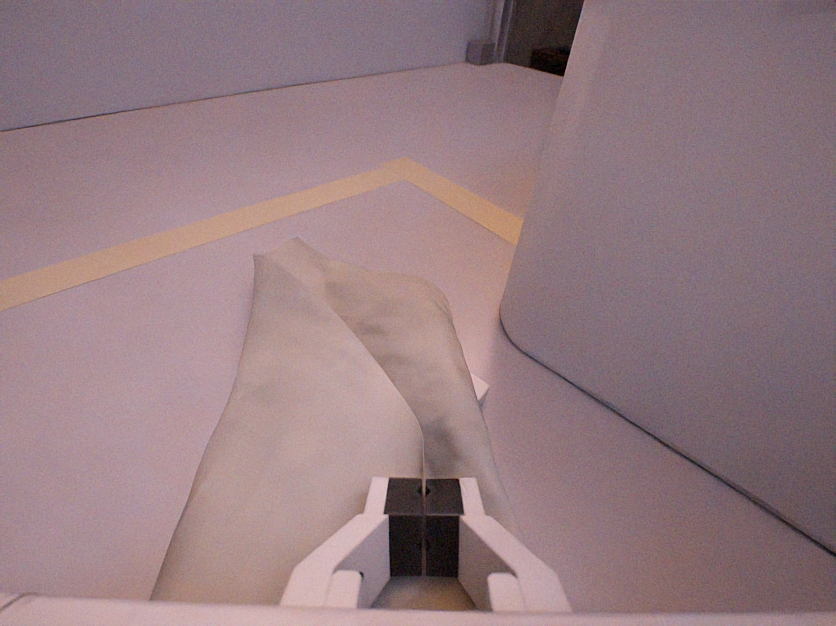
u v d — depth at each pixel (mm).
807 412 105
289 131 393
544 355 170
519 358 179
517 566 70
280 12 467
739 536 125
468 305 205
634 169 105
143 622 52
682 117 92
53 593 107
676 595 113
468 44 677
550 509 130
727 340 111
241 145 360
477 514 86
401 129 410
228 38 449
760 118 82
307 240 245
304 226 258
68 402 152
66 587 108
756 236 93
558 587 65
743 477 129
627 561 119
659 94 92
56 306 192
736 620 52
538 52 1527
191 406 154
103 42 381
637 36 90
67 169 310
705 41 82
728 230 97
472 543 81
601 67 100
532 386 168
